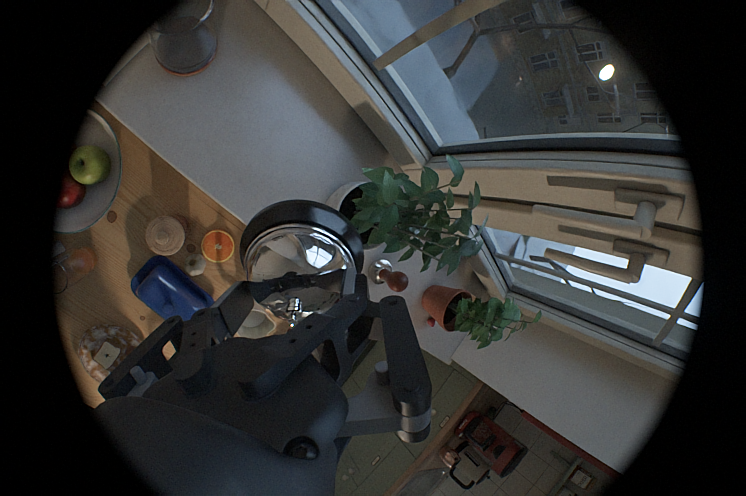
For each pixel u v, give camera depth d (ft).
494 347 2.467
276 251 0.454
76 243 1.076
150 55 0.761
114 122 1.048
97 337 1.223
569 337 2.006
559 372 1.896
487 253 1.994
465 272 2.428
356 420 0.215
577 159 0.737
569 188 0.800
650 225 0.518
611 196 0.678
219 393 0.226
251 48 1.012
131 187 1.228
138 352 0.284
